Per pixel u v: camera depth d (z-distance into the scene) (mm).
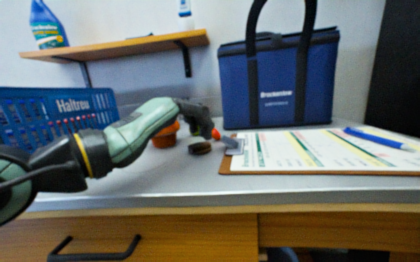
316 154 286
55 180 182
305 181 224
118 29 750
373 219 253
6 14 782
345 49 687
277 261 635
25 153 196
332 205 210
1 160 157
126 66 789
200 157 342
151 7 714
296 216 264
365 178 217
